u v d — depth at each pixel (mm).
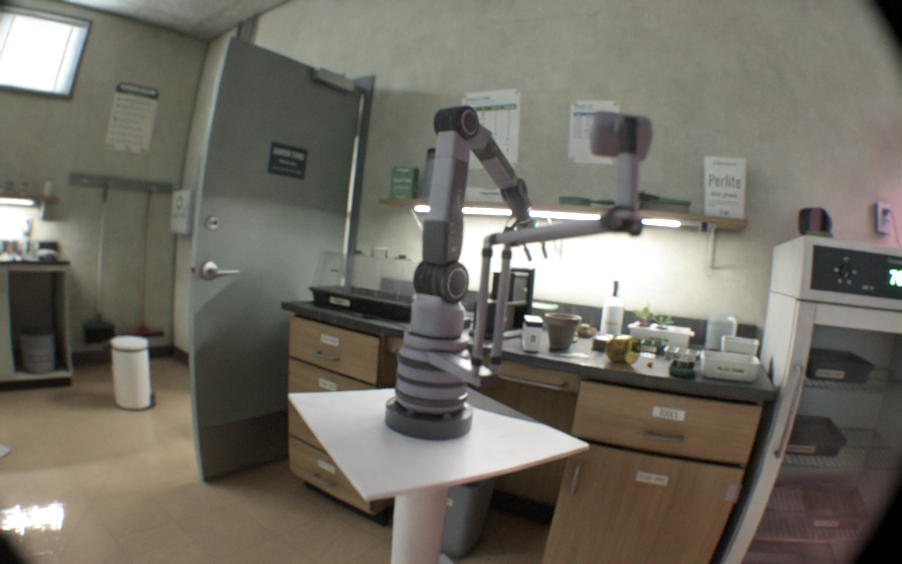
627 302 1747
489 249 813
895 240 1092
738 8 1426
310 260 2308
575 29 1847
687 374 1059
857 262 805
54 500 1198
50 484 1288
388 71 2408
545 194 1940
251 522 1571
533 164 1969
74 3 2315
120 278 3222
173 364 3457
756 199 1458
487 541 1660
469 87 2139
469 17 2140
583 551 1185
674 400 1084
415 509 1010
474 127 1025
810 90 1287
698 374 1095
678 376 1074
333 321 1670
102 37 2671
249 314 2010
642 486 1111
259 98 1910
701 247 1587
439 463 851
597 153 670
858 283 802
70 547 983
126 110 3052
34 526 975
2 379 1865
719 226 1473
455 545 1528
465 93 2150
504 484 1940
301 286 2272
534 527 1775
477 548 1605
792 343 919
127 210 3223
